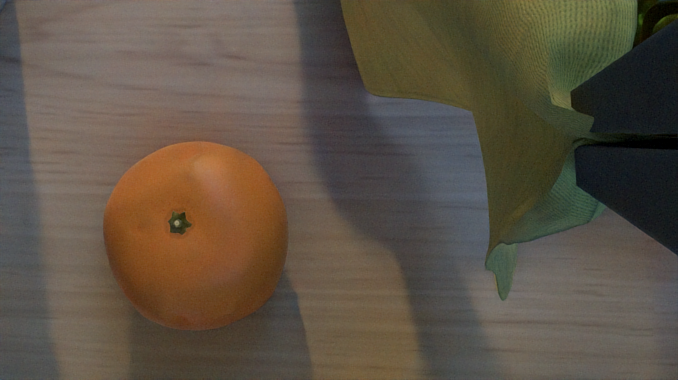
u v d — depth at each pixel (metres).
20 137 0.581
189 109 0.577
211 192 0.535
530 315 0.582
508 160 0.324
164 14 0.573
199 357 0.589
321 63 0.573
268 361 0.588
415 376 0.587
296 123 0.576
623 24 0.196
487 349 0.584
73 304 0.588
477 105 0.377
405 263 0.581
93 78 0.577
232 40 0.573
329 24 0.571
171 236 0.536
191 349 0.589
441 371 0.586
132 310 0.588
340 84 0.574
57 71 0.577
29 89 0.579
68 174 0.582
